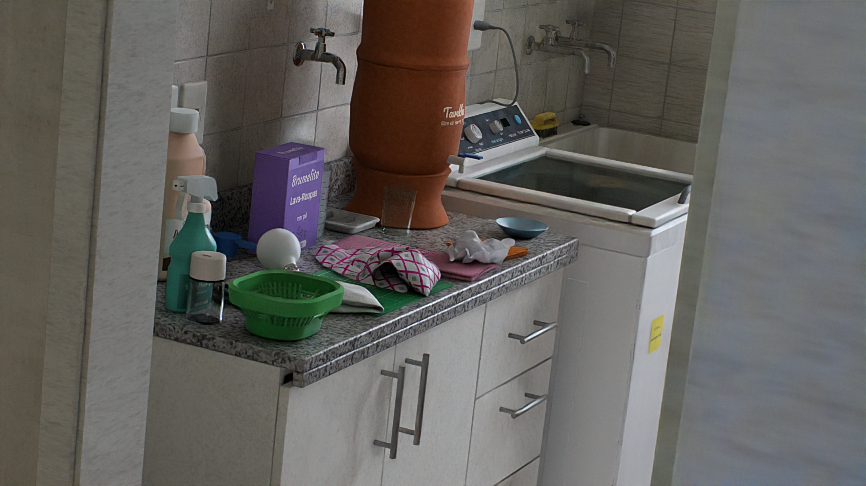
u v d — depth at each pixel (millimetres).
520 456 4290
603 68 5674
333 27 4303
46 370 2699
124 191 2681
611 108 5683
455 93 4161
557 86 5524
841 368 467
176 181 3359
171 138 3581
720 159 472
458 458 3980
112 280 2697
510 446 4225
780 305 471
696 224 489
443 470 3923
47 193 2668
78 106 2609
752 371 477
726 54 479
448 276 3840
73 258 2651
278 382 3279
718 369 480
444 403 3863
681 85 5585
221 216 3990
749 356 476
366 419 3561
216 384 3330
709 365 481
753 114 466
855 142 457
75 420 2697
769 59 463
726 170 471
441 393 3840
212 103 3920
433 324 3677
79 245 2643
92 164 2617
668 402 500
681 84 5585
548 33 5256
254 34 4013
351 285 3598
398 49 4101
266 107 4112
